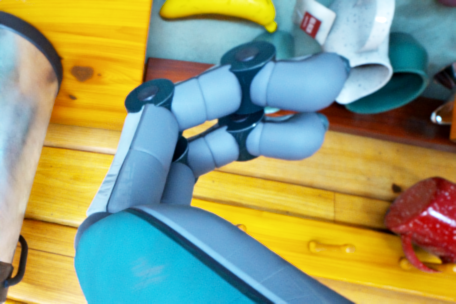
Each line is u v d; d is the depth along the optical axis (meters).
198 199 0.379
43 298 0.395
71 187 0.425
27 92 0.266
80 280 0.056
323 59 0.057
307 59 0.060
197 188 0.400
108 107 0.378
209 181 0.400
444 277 0.312
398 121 0.362
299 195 0.378
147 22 0.240
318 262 0.339
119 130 0.429
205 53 0.405
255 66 0.066
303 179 0.383
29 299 0.398
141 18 0.237
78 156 0.435
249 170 0.396
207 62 0.421
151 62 0.433
